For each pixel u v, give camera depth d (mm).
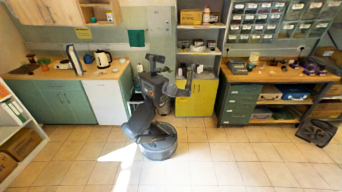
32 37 2204
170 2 1922
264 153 2022
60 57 2333
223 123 2327
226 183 1713
